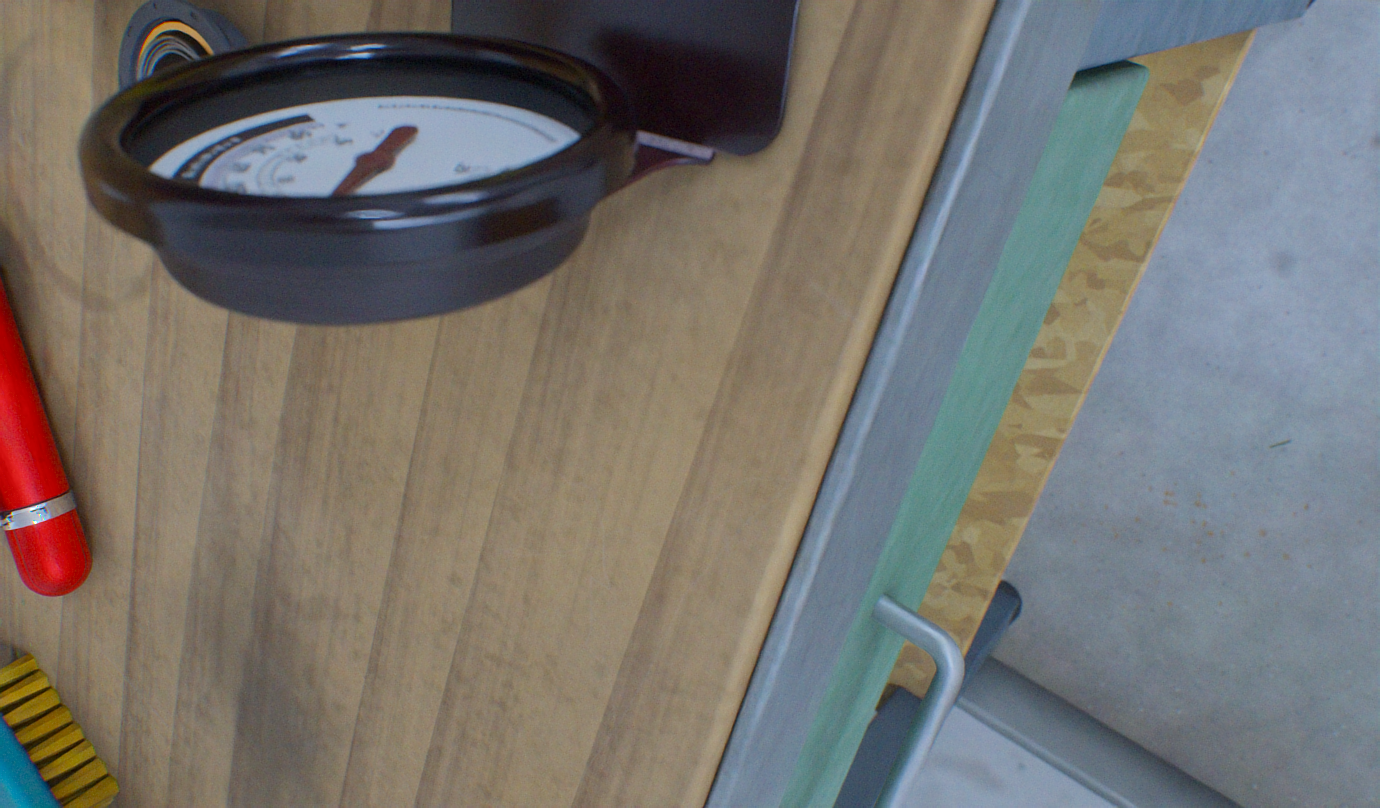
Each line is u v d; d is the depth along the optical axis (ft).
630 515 0.613
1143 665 3.586
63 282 0.850
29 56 0.797
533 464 0.641
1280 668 3.365
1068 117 1.183
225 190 0.350
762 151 0.514
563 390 0.615
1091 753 3.560
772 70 0.494
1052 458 2.785
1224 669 3.453
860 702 1.771
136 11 0.722
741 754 0.625
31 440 0.869
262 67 0.477
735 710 0.618
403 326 0.668
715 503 0.580
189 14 0.650
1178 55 2.407
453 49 0.495
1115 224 2.564
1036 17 0.461
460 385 0.656
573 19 0.541
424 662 0.740
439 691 0.740
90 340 0.851
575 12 0.540
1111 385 3.410
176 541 0.861
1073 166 1.313
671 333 0.567
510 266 0.396
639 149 0.528
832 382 0.527
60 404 0.898
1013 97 0.485
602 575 0.635
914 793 3.278
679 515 0.595
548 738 0.695
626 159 0.409
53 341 0.879
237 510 0.807
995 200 0.537
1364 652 3.230
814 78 0.492
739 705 0.619
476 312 0.634
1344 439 3.114
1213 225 3.147
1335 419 3.112
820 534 0.560
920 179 0.482
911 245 0.496
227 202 0.346
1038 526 3.650
